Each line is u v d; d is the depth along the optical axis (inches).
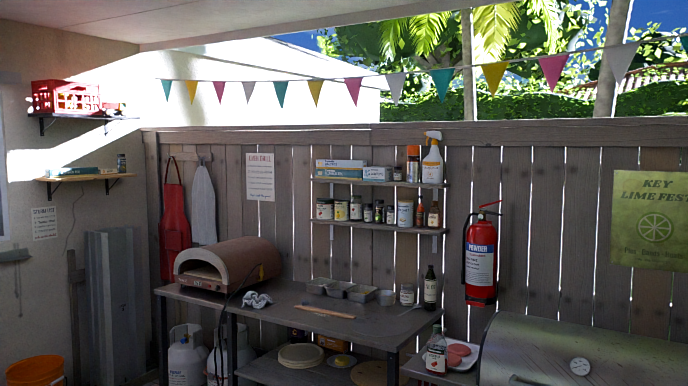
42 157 129.01
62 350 136.26
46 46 128.51
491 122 96.57
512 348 71.59
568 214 92.03
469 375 76.85
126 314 139.59
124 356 139.89
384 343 86.67
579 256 91.70
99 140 141.53
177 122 163.66
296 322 96.53
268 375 105.53
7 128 121.99
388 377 87.09
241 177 133.77
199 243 140.73
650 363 64.52
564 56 89.62
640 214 85.97
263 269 119.76
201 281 113.79
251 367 109.22
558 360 68.24
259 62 192.73
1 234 124.56
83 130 137.55
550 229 93.85
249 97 128.51
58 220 133.25
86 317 141.33
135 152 151.28
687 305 83.89
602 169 88.48
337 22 113.94
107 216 144.81
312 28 117.63
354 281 117.73
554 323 75.38
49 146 130.31
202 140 139.11
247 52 186.94
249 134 129.88
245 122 190.23
